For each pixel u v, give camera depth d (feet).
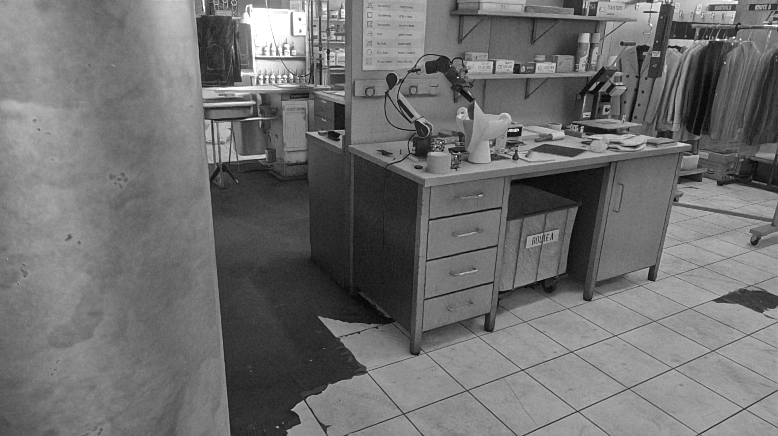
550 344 9.103
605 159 9.374
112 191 0.286
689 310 10.375
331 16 27.350
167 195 0.324
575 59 11.156
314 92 16.980
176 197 0.333
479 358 8.654
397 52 9.488
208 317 0.384
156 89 0.304
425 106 10.140
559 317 9.974
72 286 0.284
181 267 0.346
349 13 8.925
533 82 11.290
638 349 9.036
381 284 9.298
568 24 11.280
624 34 17.375
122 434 0.327
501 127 8.195
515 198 11.350
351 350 8.763
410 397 7.692
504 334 9.360
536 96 11.451
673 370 8.497
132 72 0.284
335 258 10.974
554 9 10.305
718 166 19.682
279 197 16.388
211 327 0.390
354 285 10.373
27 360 0.278
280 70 18.165
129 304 0.309
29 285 0.270
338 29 27.800
